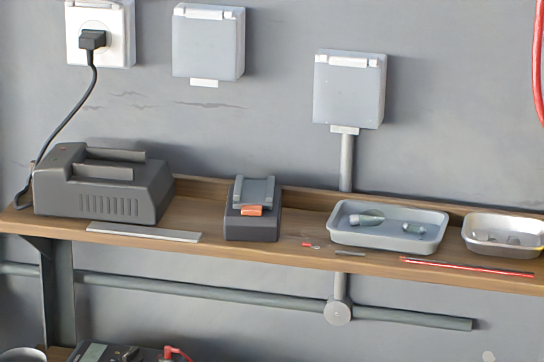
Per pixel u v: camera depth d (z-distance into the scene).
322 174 1.942
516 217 1.848
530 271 1.772
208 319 2.110
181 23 1.834
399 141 1.889
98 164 1.908
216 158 1.970
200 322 2.117
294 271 2.032
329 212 1.923
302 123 1.911
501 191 1.889
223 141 1.954
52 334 2.130
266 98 1.905
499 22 1.769
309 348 2.093
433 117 1.859
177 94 1.934
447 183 1.903
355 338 2.064
